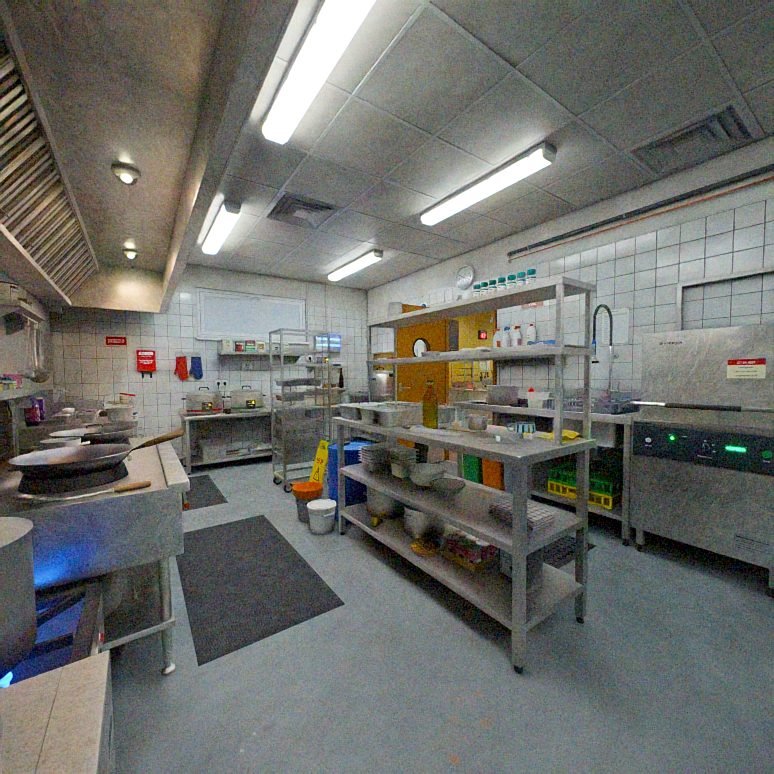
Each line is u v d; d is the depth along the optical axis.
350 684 1.402
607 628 1.692
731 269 2.502
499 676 1.431
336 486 2.927
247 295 5.288
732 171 2.484
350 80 1.853
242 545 2.551
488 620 1.756
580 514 1.703
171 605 1.549
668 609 1.822
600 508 2.657
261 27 0.794
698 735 1.191
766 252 2.361
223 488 3.862
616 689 1.367
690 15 1.529
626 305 3.045
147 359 4.540
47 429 2.327
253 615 1.805
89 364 4.261
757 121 2.191
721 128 2.241
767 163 2.347
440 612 1.818
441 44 1.656
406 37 1.620
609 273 3.145
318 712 1.287
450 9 1.497
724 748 1.149
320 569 2.233
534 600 1.594
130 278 4.125
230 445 5.196
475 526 1.628
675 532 2.217
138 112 1.701
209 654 1.556
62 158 2.051
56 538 1.227
